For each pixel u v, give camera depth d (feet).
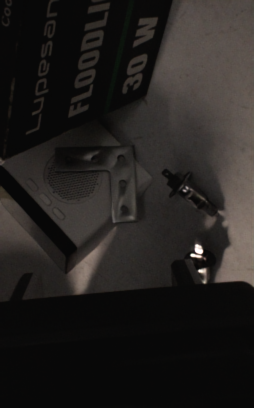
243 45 1.204
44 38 0.937
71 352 0.517
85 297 0.598
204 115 1.315
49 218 1.399
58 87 1.040
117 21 1.099
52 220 1.406
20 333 0.540
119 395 0.453
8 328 0.551
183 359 0.493
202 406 0.430
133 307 0.570
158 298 0.584
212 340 0.518
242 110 1.260
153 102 1.378
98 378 0.476
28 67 0.939
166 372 0.477
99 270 1.708
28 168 1.426
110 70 1.169
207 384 0.458
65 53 1.006
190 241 1.477
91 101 1.166
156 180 1.462
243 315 0.540
